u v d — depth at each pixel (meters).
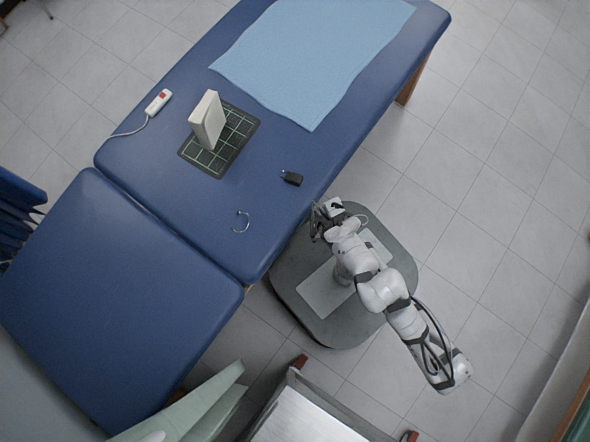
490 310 1.781
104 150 1.313
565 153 1.986
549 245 1.858
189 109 1.347
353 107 1.348
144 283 1.198
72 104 2.055
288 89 1.361
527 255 1.846
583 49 2.178
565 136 2.013
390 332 1.760
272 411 0.978
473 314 1.777
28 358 1.250
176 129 1.328
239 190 1.273
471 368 0.954
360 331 1.473
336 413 1.268
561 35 2.200
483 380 1.699
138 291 1.192
